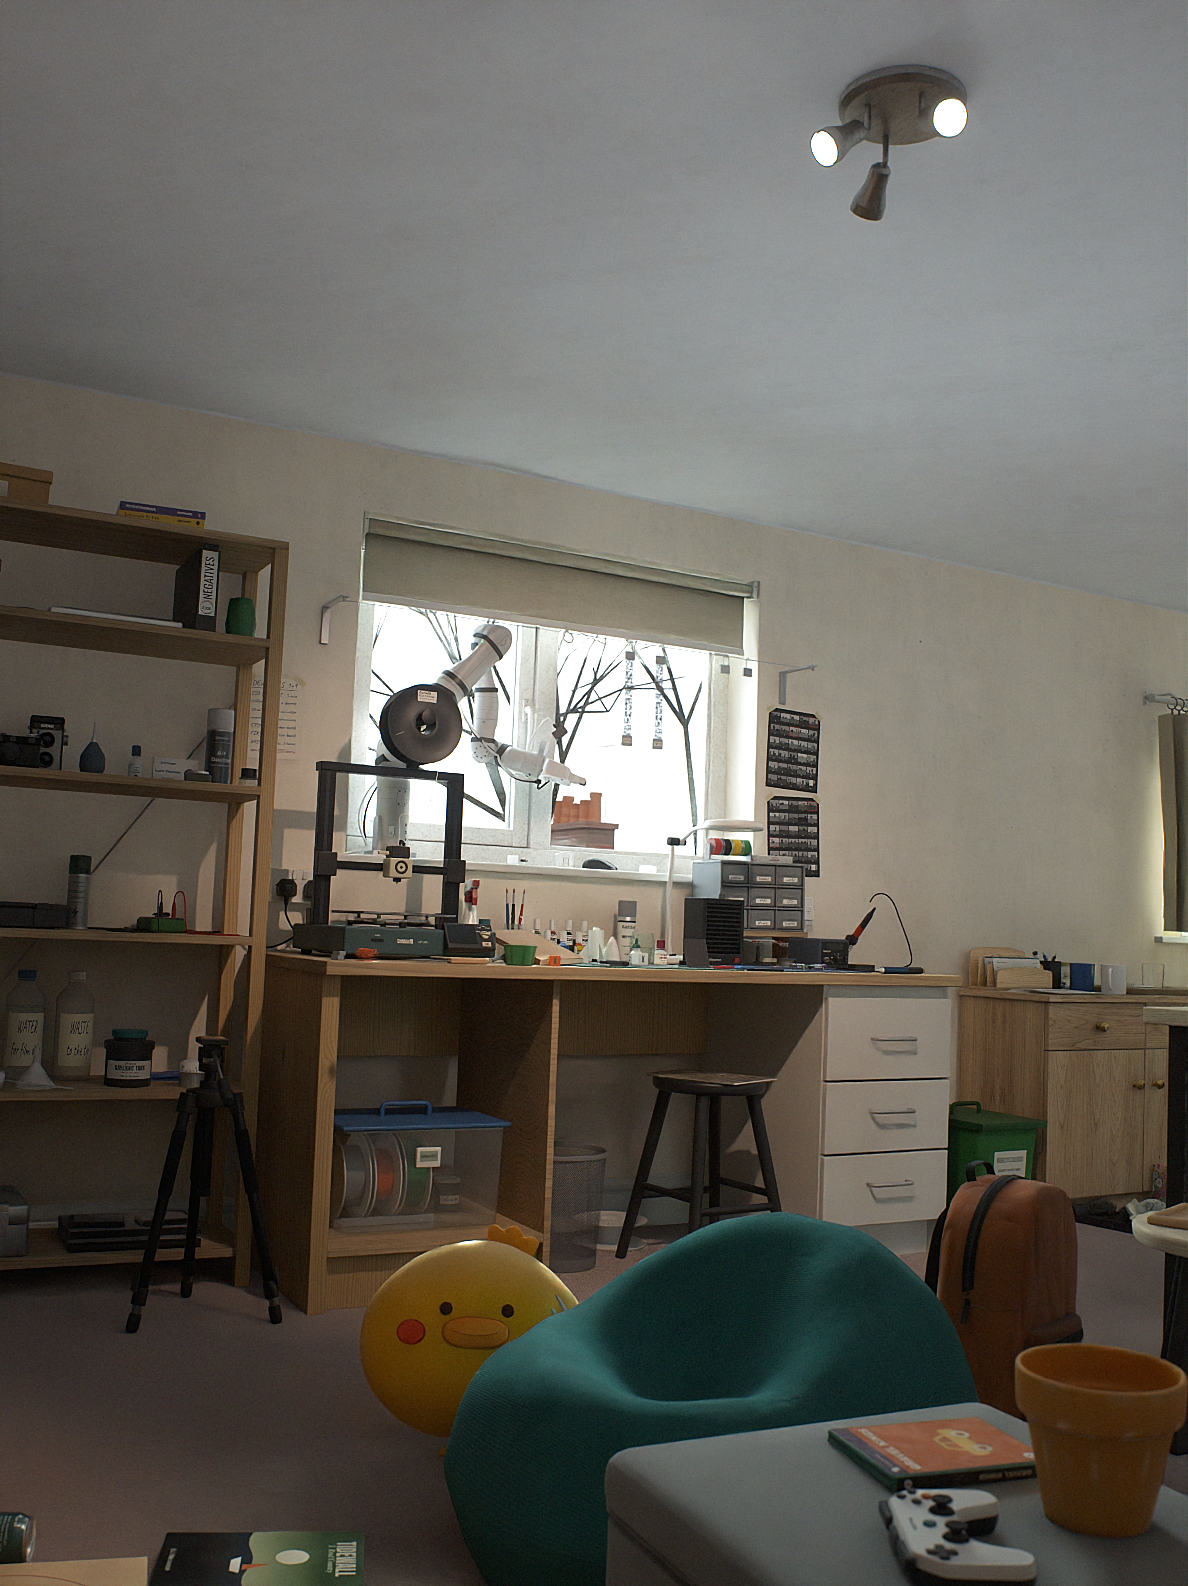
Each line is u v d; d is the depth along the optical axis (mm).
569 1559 1559
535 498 4088
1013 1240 2308
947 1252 2361
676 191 2473
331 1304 3079
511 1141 3480
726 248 2676
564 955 3439
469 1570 1838
